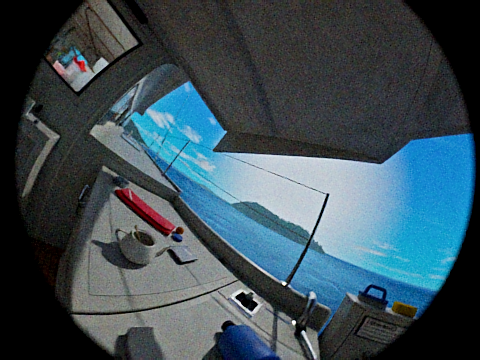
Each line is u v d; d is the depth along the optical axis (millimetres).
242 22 434
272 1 294
